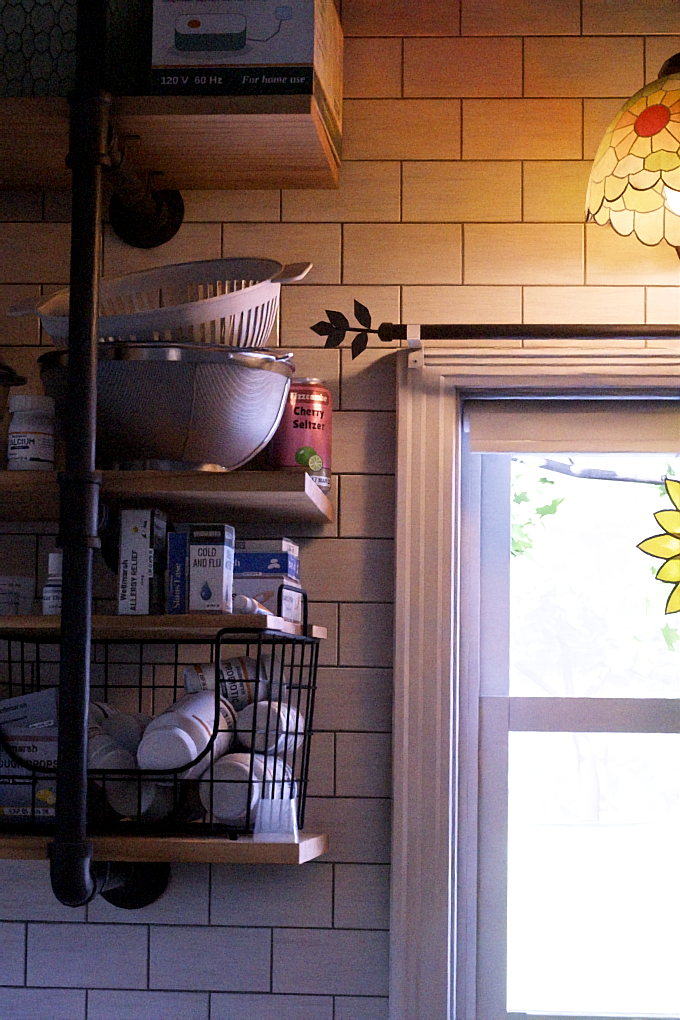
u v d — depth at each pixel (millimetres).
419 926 2384
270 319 2293
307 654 2435
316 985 2400
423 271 2468
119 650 2452
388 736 2420
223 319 2411
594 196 2250
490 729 2480
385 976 2395
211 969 2410
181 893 2420
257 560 2297
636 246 2453
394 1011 2372
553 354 2428
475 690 2475
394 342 2462
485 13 2491
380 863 2409
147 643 2409
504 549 2536
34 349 2492
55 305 2361
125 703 2445
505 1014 2448
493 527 2540
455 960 2423
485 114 2480
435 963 2381
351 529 2445
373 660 2429
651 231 2379
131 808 2244
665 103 2216
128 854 2133
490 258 2464
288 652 2437
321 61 2275
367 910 2403
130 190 2359
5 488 2177
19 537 2472
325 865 2412
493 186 2472
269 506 2282
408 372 2439
